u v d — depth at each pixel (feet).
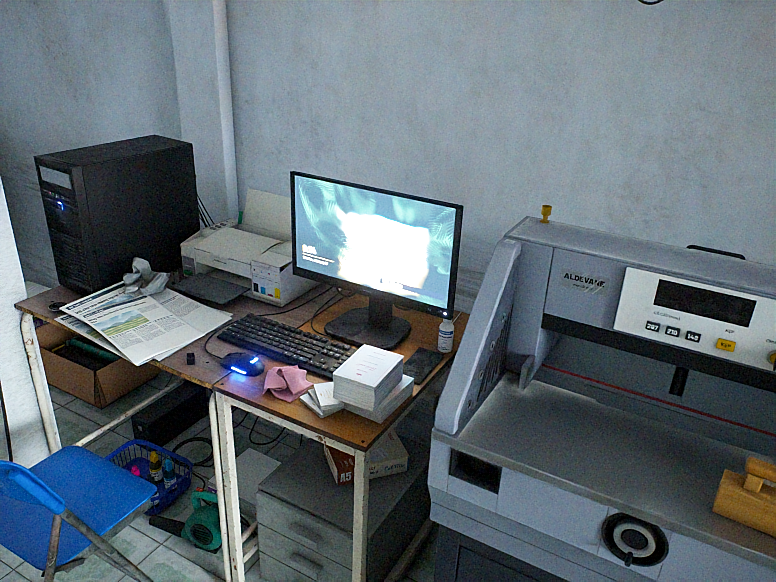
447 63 5.907
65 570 4.790
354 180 6.882
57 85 8.724
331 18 6.326
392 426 4.863
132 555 6.581
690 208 5.325
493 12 5.541
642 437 3.633
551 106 5.584
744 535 3.000
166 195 6.595
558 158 5.717
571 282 3.769
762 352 3.364
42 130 9.242
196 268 6.730
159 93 7.838
